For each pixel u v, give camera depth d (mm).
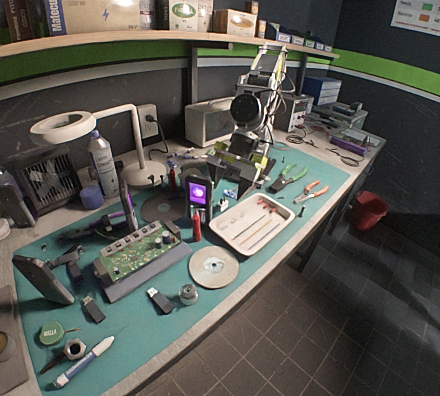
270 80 433
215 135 850
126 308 348
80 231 466
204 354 986
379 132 1547
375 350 966
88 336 302
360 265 1439
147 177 643
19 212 440
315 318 1143
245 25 613
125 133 779
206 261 433
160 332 322
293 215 532
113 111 501
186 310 356
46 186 495
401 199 1599
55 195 550
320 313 1165
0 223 436
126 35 404
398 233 1705
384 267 1418
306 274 1385
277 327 1106
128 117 755
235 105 415
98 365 270
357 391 815
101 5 347
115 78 649
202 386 865
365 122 1602
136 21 410
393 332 1035
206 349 1006
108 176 549
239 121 416
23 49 290
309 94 1439
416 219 1547
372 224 1643
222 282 397
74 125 394
